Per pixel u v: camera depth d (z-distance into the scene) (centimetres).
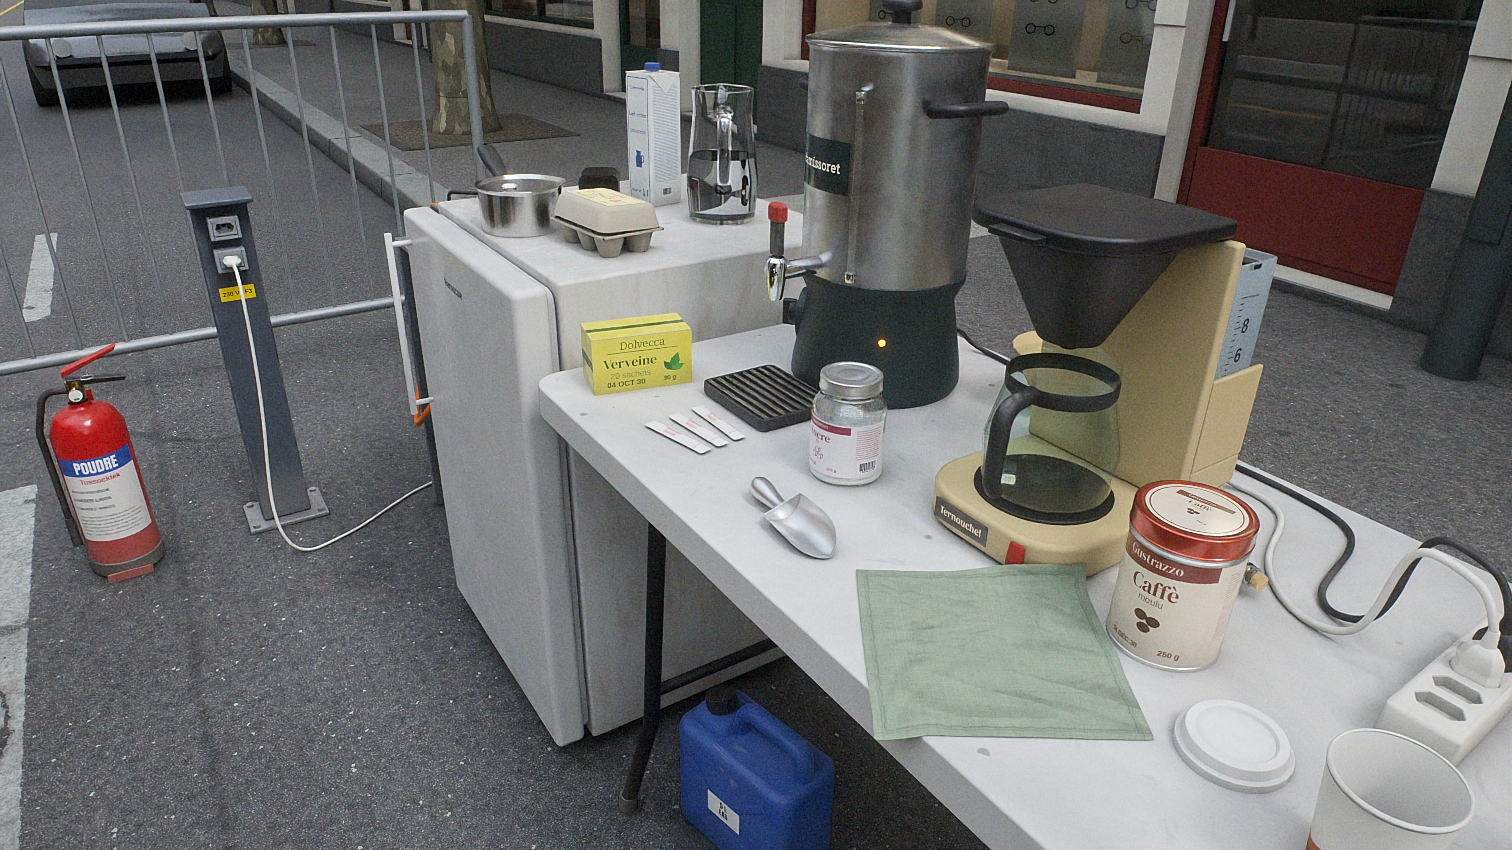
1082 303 78.3
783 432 111.6
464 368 151.1
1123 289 77.0
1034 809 62.1
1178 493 75.3
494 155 159.8
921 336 115.7
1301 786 64.0
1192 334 83.8
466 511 173.6
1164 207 82.0
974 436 111.8
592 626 151.7
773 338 139.3
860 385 95.6
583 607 149.4
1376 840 51.2
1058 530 85.6
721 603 166.4
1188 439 86.7
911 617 80.3
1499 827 60.5
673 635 162.8
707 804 142.8
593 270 130.8
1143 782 64.3
